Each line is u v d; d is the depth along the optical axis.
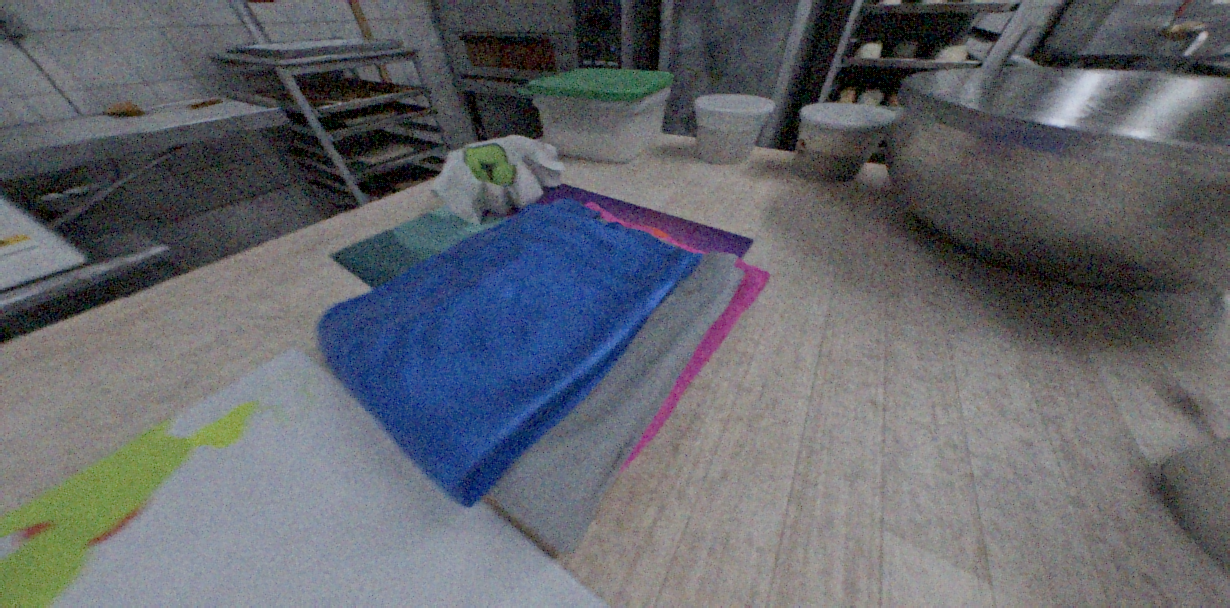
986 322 0.252
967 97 0.376
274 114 1.085
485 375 0.179
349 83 1.544
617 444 0.149
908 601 0.136
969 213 0.255
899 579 0.141
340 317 0.215
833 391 0.210
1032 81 0.361
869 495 0.165
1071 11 1.276
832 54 1.795
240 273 0.317
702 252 0.318
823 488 0.168
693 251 0.312
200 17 1.251
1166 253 0.195
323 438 0.191
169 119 1.001
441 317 0.200
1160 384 0.210
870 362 0.226
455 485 0.131
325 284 0.302
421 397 0.160
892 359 0.228
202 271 0.320
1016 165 0.217
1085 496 0.163
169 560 0.149
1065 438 0.185
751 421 0.196
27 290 0.774
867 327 0.251
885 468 0.175
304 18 1.476
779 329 0.251
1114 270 0.218
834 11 1.694
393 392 0.163
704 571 0.144
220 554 0.150
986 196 0.238
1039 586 0.139
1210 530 0.145
